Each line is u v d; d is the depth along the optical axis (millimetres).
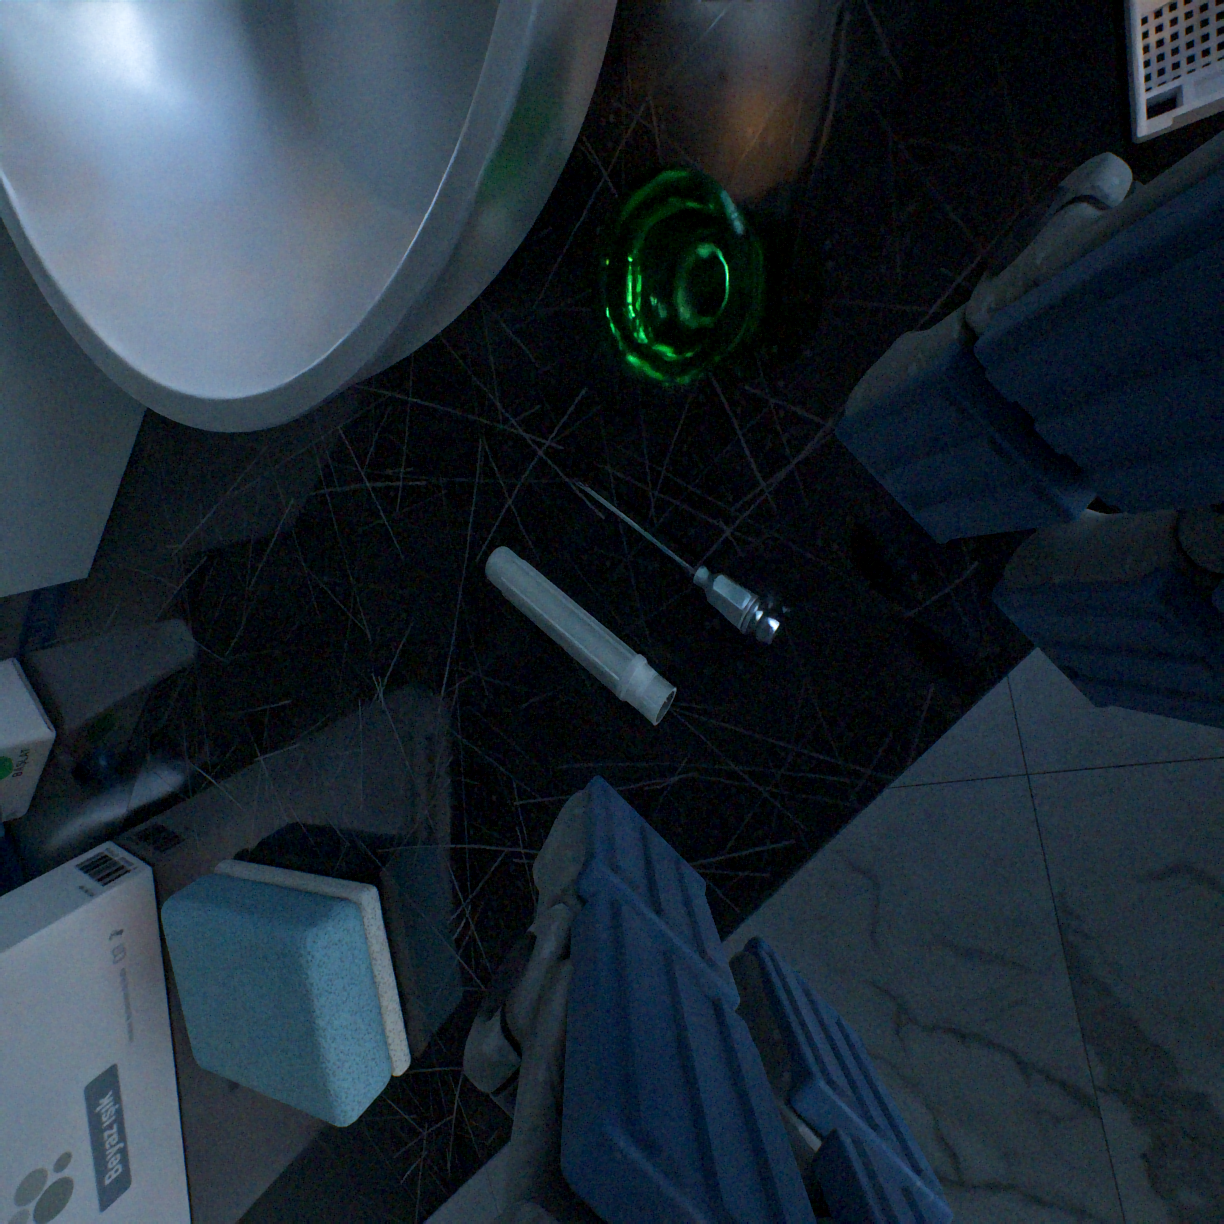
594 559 195
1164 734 885
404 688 240
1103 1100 998
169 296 185
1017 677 952
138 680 321
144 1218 371
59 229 178
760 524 171
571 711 208
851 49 144
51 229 177
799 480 165
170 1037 368
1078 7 127
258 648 275
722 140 159
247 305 191
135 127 196
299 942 242
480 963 247
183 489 279
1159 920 925
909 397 79
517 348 195
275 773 284
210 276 193
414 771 245
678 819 197
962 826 1021
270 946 249
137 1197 366
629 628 194
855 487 159
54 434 260
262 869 292
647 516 185
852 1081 81
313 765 271
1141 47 116
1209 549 70
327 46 198
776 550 170
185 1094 373
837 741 172
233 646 282
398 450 222
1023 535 145
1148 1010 951
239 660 282
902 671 161
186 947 278
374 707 249
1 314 219
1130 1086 978
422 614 230
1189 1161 962
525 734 218
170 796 326
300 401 137
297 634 262
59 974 317
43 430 256
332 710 260
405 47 182
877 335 151
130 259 185
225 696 291
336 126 204
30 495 272
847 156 148
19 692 365
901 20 139
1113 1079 987
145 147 196
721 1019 64
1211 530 70
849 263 151
